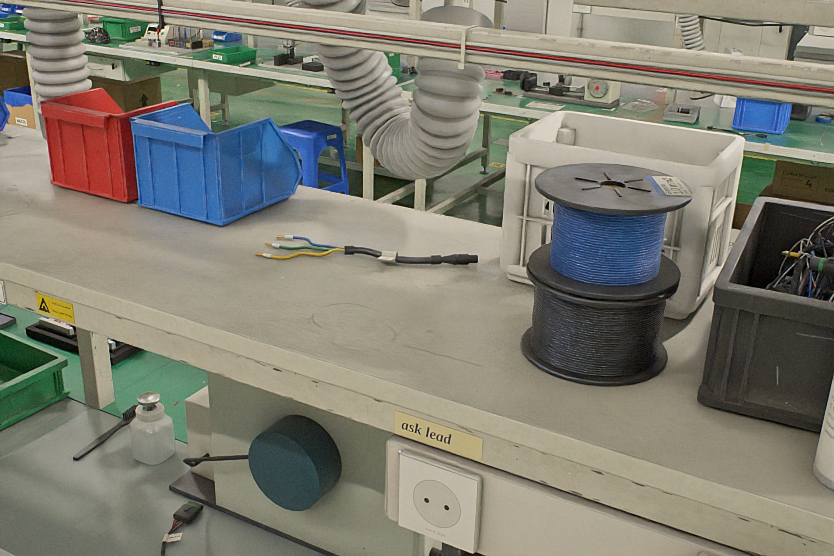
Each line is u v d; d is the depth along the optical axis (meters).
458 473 0.853
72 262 1.116
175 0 0.860
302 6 1.194
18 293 1.113
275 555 1.416
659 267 0.891
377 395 0.884
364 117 1.272
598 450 0.782
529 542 0.848
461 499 0.859
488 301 1.043
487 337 0.962
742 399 0.823
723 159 0.970
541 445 0.809
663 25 7.282
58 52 1.393
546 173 0.905
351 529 1.369
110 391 1.794
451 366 0.904
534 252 0.934
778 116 3.806
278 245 1.168
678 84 0.660
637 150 1.117
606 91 4.154
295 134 5.010
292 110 7.417
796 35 6.304
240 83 6.258
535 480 0.826
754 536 0.738
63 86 1.420
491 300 1.046
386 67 1.267
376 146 1.278
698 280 0.988
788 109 3.888
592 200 0.833
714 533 0.755
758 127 3.855
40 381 1.759
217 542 1.440
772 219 1.013
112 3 0.899
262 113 7.303
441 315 1.007
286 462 1.309
